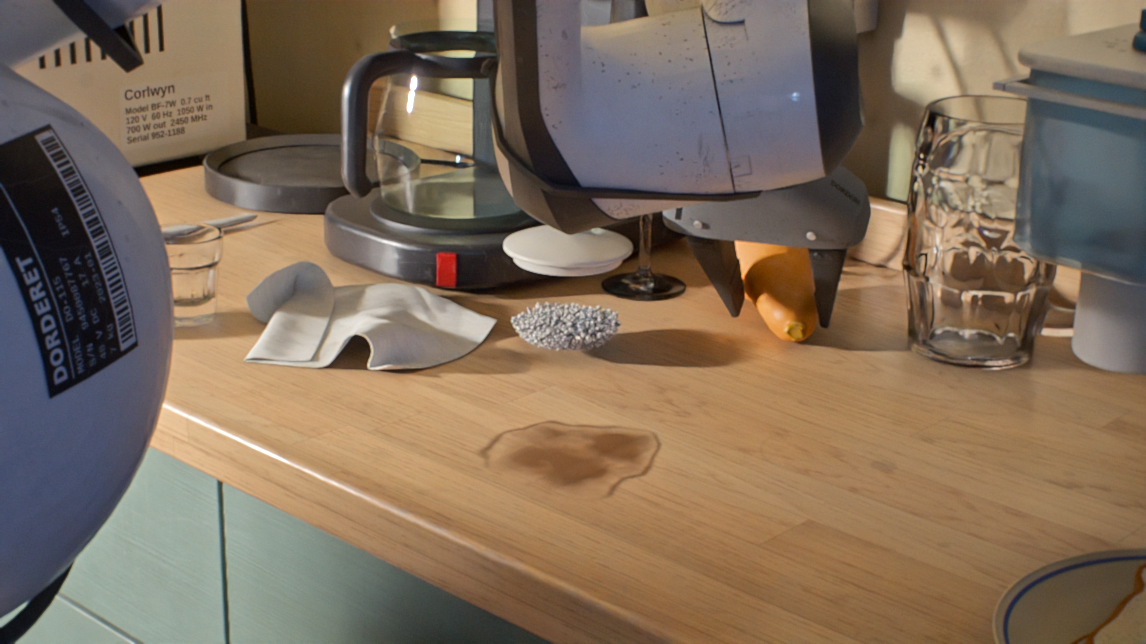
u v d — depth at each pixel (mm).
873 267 1296
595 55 869
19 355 268
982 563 859
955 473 958
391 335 1086
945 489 938
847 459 972
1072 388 1078
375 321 1093
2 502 274
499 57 884
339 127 1751
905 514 909
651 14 953
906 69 1298
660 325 1169
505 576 856
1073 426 1023
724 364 1104
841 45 864
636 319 1179
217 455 1002
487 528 884
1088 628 785
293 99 1790
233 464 993
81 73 1482
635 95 860
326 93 1753
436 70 1204
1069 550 874
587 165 867
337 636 1001
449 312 1159
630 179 873
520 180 878
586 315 1123
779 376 1087
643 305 1206
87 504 292
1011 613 776
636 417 1022
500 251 1208
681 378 1081
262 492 980
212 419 1006
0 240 266
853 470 959
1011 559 864
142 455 309
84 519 295
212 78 1575
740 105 854
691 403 1043
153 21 1519
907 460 973
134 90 1521
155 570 1120
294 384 1058
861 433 1007
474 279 1208
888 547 873
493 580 863
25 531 281
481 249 1204
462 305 1198
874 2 1296
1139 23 885
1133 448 994
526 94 829
